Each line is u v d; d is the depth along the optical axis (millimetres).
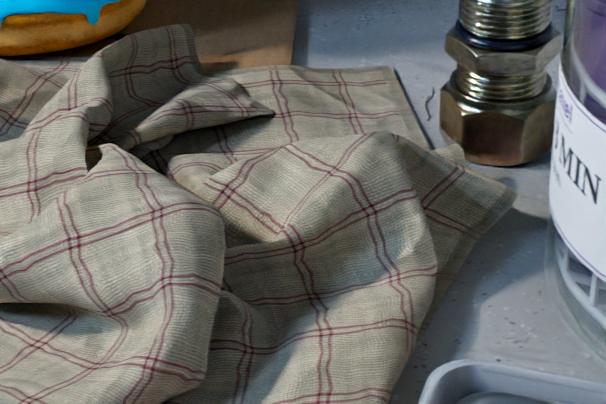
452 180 455
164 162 500
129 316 414
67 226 420
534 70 480
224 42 589
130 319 415
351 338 409
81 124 476
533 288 441
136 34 538
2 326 437
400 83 557
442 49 578
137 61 543
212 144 518
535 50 479
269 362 412
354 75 561
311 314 423
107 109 498
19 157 479
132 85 543
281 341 417
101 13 576
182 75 558
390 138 445
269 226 448
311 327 416
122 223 419
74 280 414
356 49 584
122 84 541
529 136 493
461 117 496
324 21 608
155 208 419
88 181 434
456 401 386
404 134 521
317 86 552
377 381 396
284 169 456
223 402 406
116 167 440
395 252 437
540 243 461
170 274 402
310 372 401
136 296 408
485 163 501
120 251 414
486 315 432
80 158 465
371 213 436
